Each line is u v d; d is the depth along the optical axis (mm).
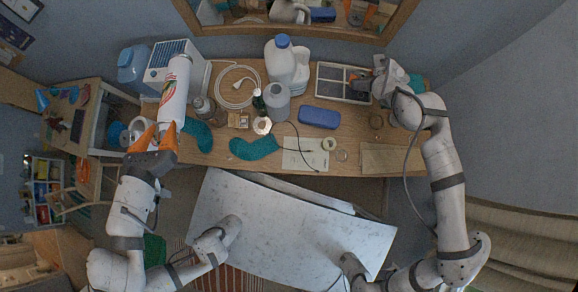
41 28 312
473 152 613
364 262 745
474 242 193
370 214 1038
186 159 737
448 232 223
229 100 779
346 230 779
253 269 748
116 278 149
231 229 650
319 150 739
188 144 748
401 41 597
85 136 852
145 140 369
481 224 443
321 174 722
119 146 1320
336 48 717
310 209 800
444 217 240
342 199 1498
